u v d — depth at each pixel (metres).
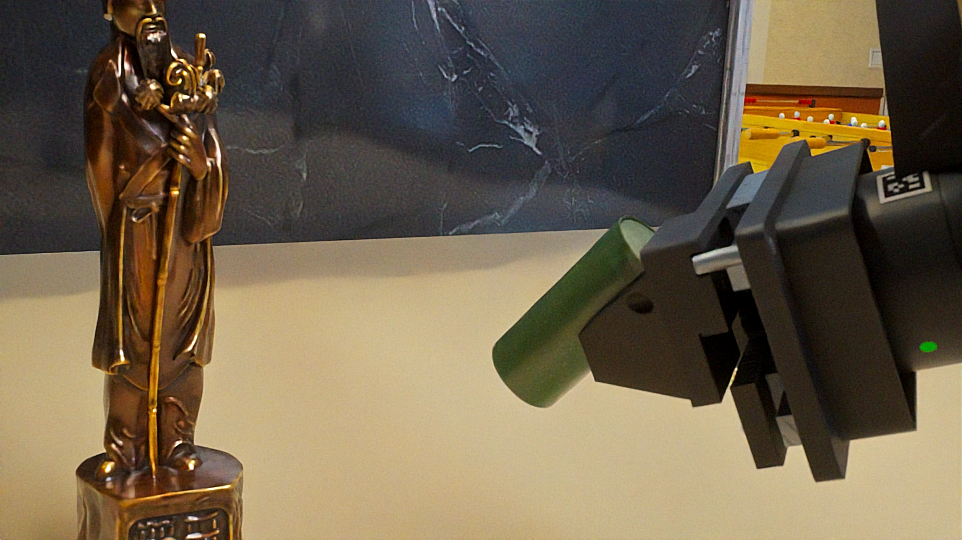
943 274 0.238
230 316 0.695
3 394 0.526
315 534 0.390
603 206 1.107
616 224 0.297
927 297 0.241
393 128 0.981
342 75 0.947
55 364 0.578
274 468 0.449
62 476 0.432
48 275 0.790
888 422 0.242
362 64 0.953
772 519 0.420
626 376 0.281
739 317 0.281
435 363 0.610
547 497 0.432
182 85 0.321
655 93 1.103
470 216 1.039
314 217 0.967
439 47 0.982
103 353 0.337
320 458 0.463
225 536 0.346
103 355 0.337
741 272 0.242
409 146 0.992
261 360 0.601
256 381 0.564
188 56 0.333
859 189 0.258
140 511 0.329
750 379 0.259
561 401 0.553
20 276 0.783
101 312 0.338
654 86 1.100
